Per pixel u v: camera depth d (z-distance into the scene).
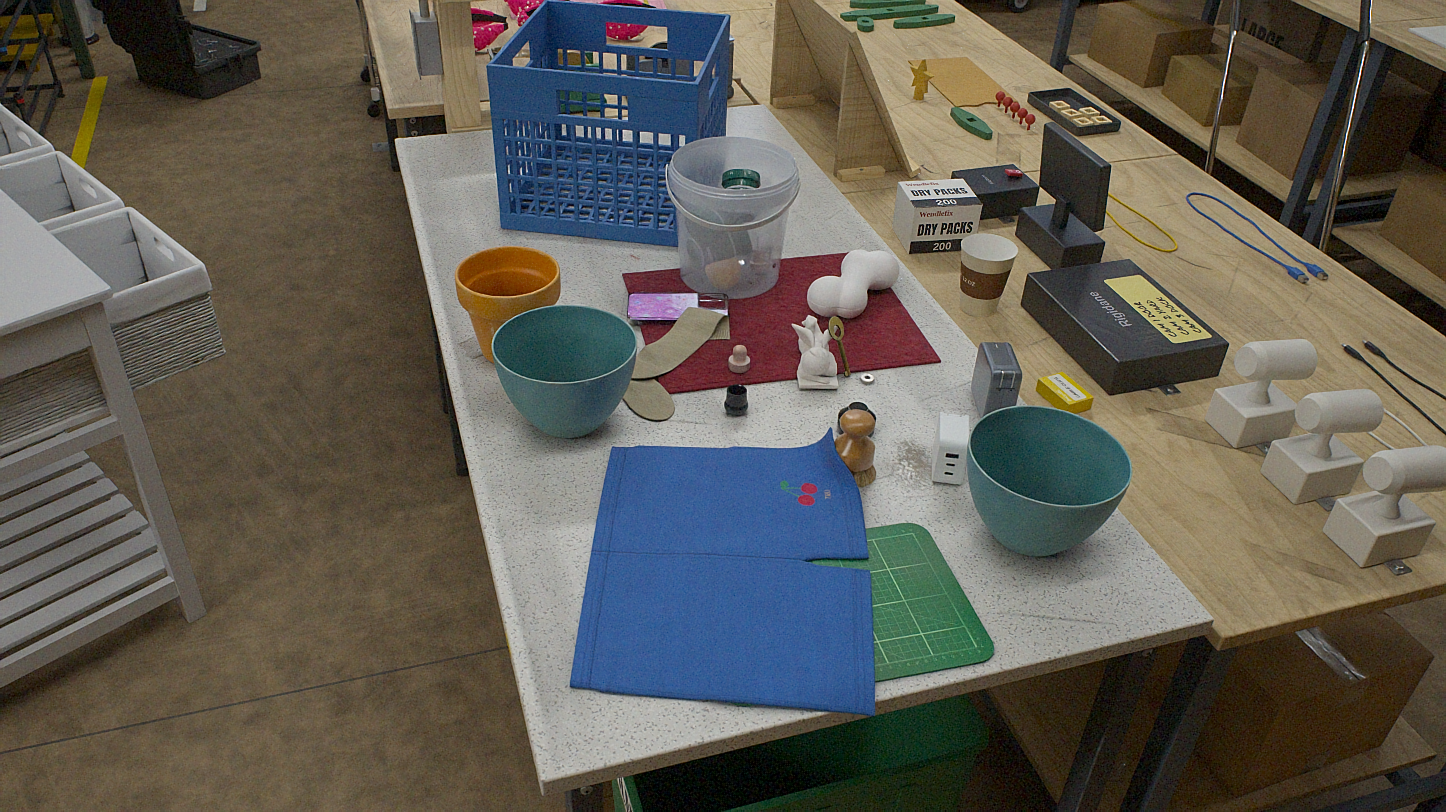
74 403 1.959
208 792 1.979
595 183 1.864
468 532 2.513
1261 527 1.464
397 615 2.315
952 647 1.230
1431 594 1.400
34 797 1.961
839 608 1.263
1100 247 1.946
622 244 1.913
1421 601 2.438
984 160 2.318
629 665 1.194
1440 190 3.192
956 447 1.409
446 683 2.182
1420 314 3.376
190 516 2.525
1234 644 1.328
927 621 1.258
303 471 2.657
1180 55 4.109
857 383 1.617
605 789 1.865
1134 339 1.694
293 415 2.823
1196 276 1.970
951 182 2.025
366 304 3.236
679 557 1.319
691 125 1.779
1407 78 3.877
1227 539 1.444
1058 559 1.347
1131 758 1.868
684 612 1.253
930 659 1.215
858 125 2.181
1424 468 1.351
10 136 2.539
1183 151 4.250
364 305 3.231
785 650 1.212
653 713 1.152
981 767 2.070
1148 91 4.204
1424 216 3.193
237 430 2.769
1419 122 3.861
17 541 2.267
